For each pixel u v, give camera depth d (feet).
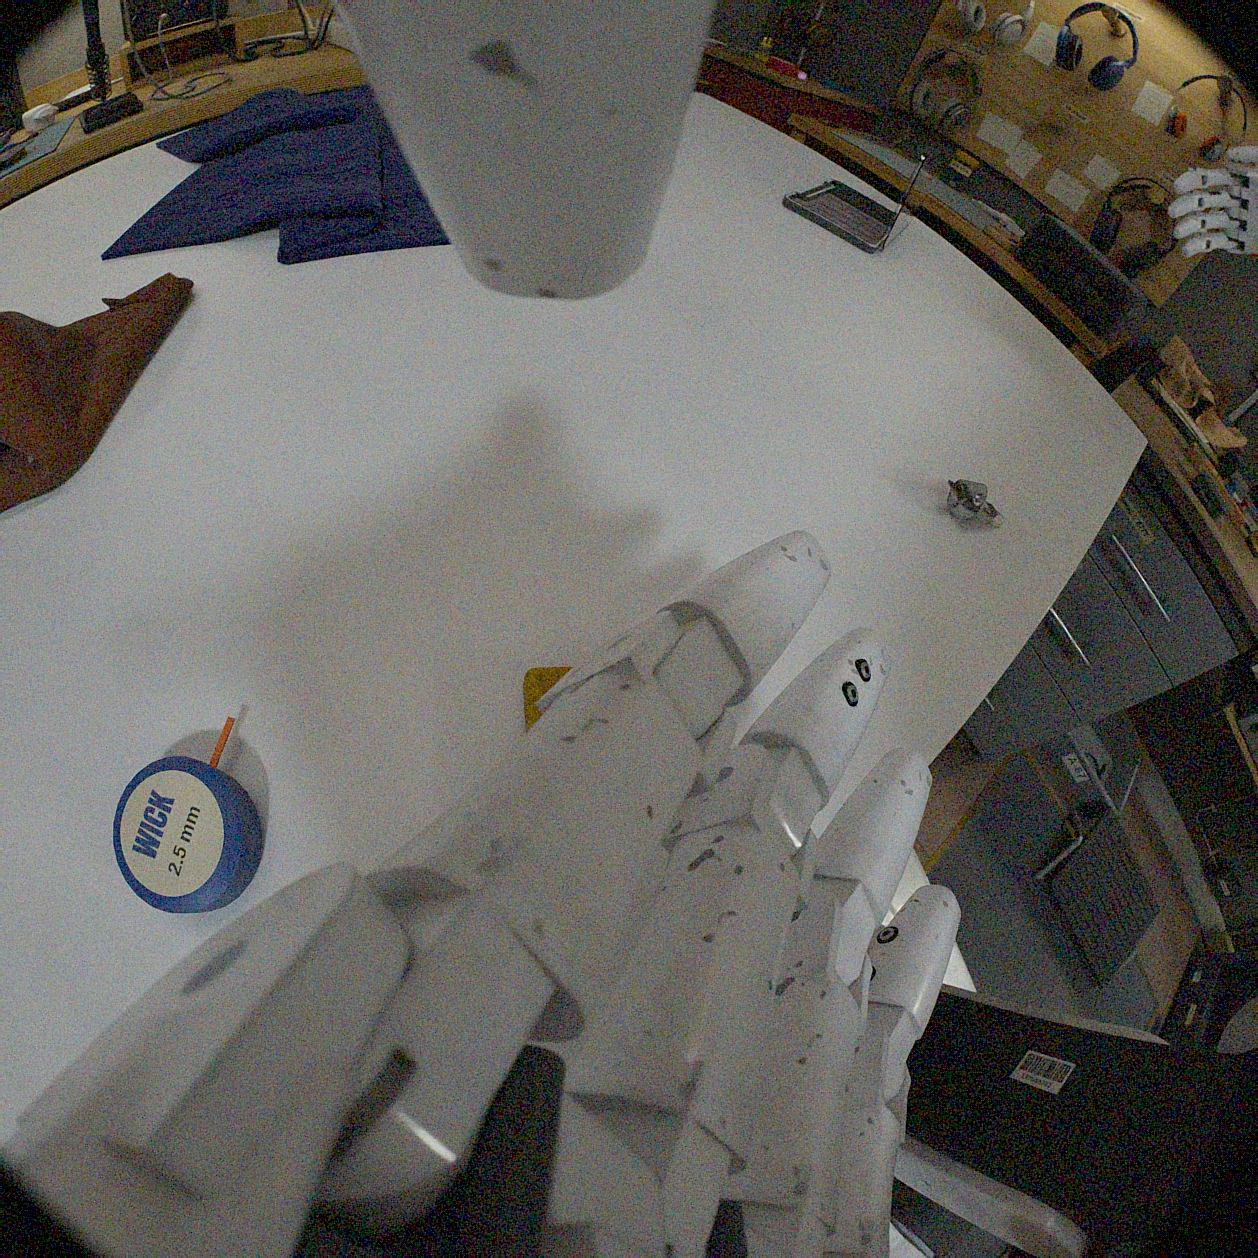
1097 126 1.943
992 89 2.359
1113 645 2.350
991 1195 0.474
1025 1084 0.634
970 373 1.089
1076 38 1.490
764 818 0.172
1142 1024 2.797
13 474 0.449
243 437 0.593
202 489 0.549
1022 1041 0.732
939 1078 0.781
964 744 3.663
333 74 1.358
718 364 0.838
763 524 0.697
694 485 0.701
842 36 2.963
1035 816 3.521
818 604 0.660
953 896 0.233
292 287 0.741
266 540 0.541
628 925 0.455
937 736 0.613
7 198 0.844
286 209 0.761
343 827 0.440
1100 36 1.444
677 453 0.721
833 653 0.256
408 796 0.466
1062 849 3.439
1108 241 2.263
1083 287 2.113
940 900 0.230
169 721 0.435
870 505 0.766
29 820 0.344
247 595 0.510
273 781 0.440
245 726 0.454
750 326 0.919
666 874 0.164
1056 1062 0.630
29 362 0.408
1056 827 3.518
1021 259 2.343
